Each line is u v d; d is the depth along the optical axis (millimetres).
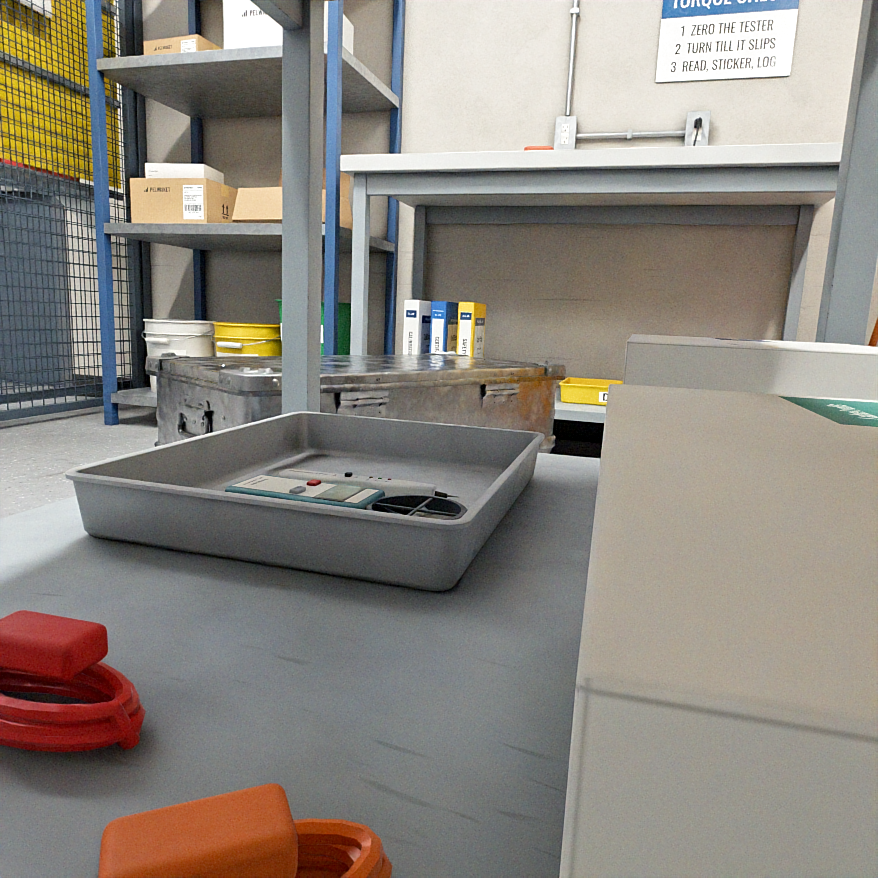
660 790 59
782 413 251
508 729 284
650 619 71
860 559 92
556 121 2385
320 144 893
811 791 56
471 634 368
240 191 2302
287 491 511
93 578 421
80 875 203
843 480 141
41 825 222
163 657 330
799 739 55
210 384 1080
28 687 291
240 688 306
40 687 291
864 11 697
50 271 3426
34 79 2410
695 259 2373
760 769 56
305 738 273
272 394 1031
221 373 1051
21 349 3558
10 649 264
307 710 292
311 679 316
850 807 55
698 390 327
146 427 2480
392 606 399
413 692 309
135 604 387
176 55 2181
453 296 2639
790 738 55
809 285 2286
